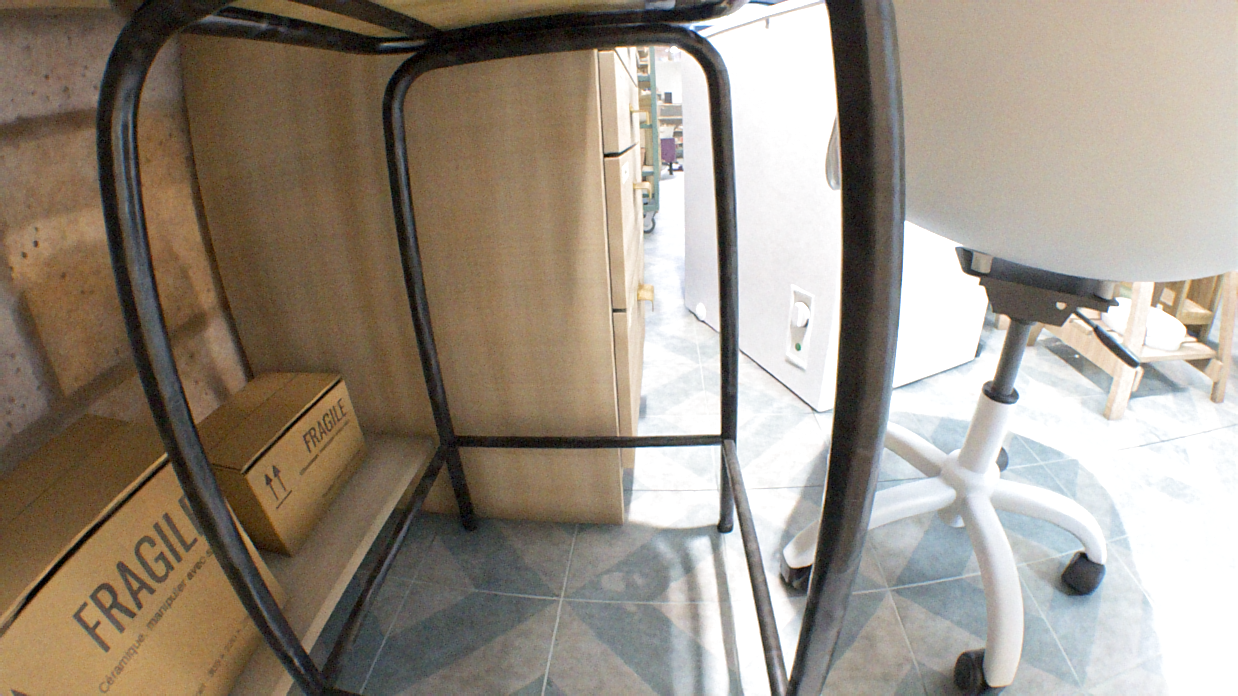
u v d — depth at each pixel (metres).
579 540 0.667
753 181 0.994
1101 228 0.248
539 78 0.445
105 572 0.190
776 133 0.877
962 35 0.234
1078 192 0.242
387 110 0.399
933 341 0.969
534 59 0.437
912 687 0.402
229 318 0.612
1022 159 0.257
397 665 0.468
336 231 0.529
